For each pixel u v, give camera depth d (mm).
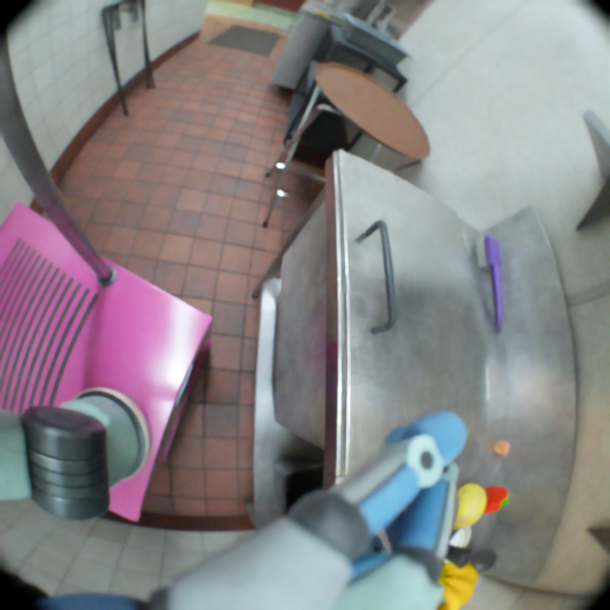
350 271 348
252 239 1284
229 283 1168
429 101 889
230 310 1136
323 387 407
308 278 544
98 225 923
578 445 283
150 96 1221
